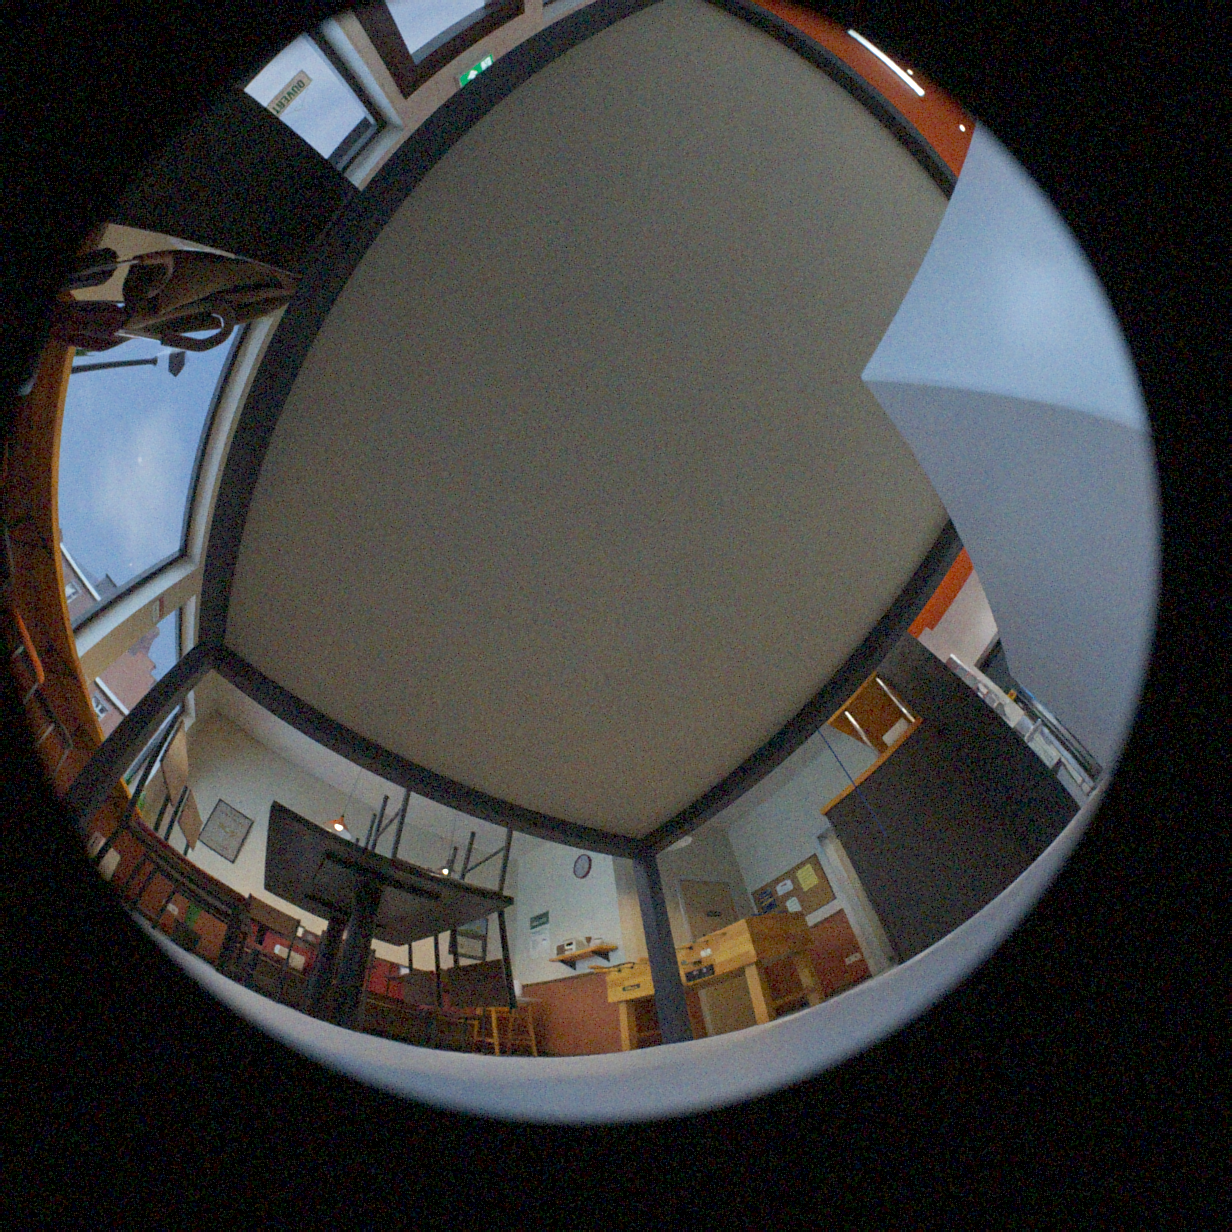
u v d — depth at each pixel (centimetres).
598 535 61.9
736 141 39.4
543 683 71.1
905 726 111.1
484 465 57.1
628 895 286.3
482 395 53.6
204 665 57.8
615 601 66.0
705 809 84.1
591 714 74.6
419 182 40.4
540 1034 182.0
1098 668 6.5
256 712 333.7
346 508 57.7
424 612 64.8
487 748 76.8
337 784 376.1
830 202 43.0
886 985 14.0
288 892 90.8
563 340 51.6
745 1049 13.0
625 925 251.2
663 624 68.2
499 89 32.2
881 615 72.3
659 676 72.2
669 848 294.1
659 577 65.0
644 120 38.2
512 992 60.6
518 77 31.8
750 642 71.1
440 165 39.7
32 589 51.1
